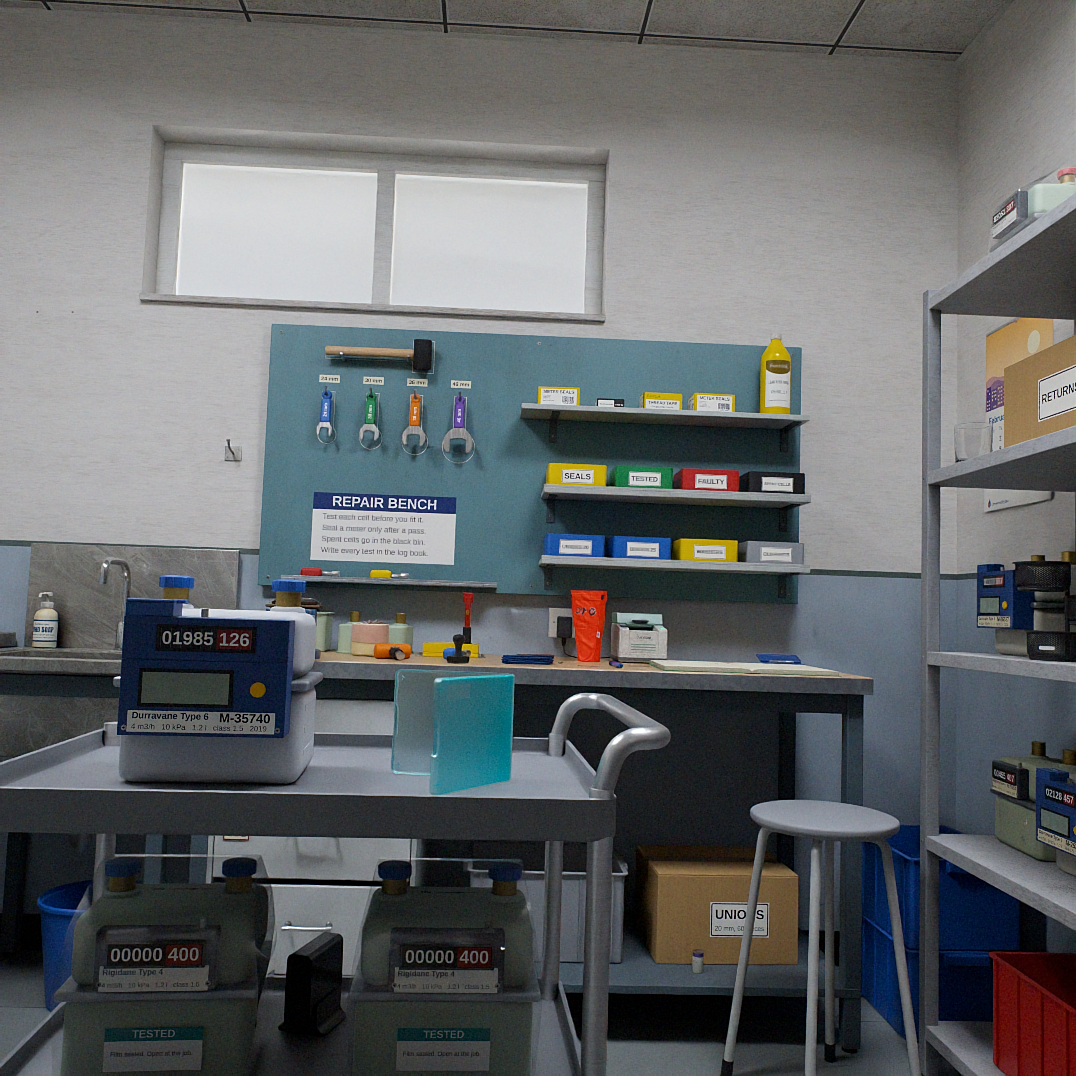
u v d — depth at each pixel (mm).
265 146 3085
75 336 2912
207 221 3091
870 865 2608
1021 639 2081
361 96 3001
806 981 2331
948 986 2367
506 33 3005
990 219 2847
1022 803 2041
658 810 2885
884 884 2520
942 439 3001
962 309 2282
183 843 2821
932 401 2274
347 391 2897
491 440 2905
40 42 2971
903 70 3081
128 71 2976
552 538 2733
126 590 2782
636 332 2985
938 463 2264
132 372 2911
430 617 2897
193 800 912
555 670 2286
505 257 3123
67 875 2801
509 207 3135
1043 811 1901
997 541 2740
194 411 2911
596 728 2894
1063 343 1872
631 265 2999
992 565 2158
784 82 3062
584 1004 935
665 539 2746
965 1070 1988
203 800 912
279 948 2247
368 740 1358
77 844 2554
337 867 2266
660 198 3018
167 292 3043
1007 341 2722
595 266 3107
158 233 3053
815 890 1962
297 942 2250
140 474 2891
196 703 1019
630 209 3011
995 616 2110
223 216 3094
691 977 2332
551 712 2892
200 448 2904
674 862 2543
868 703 2934
